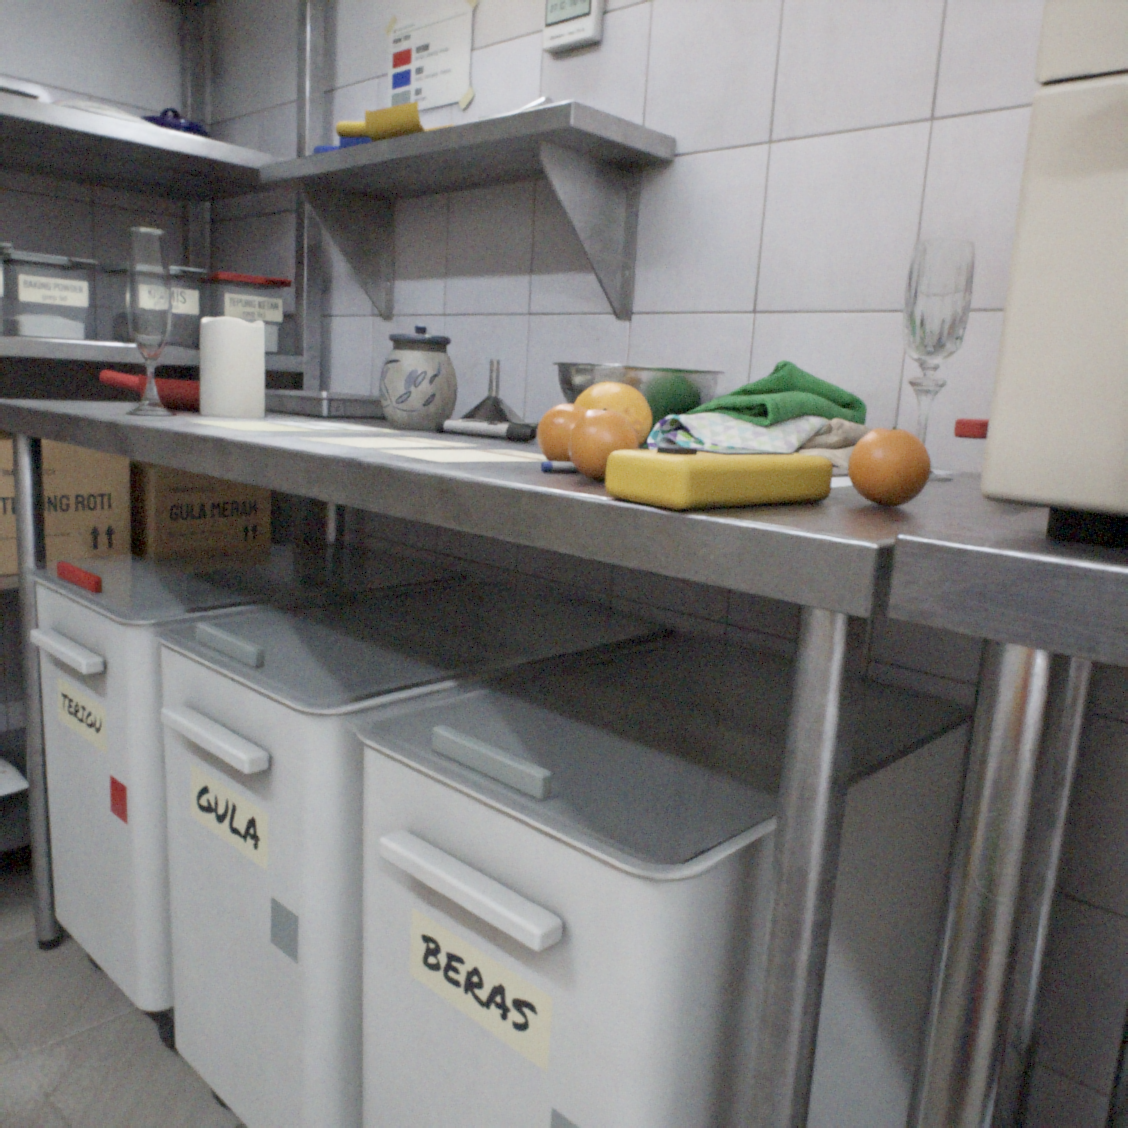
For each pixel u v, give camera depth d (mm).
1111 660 385
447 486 699
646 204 1315
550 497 630
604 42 1339
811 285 1160
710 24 1222
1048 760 446
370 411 1451
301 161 1512
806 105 1143
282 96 1894
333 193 1610
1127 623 379
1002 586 411
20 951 1513
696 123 1249
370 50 1695
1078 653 393
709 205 1247
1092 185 408
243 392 1270
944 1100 481
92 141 1535
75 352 1513
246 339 1261
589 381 1110
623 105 1326
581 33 1337
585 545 612
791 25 1147
